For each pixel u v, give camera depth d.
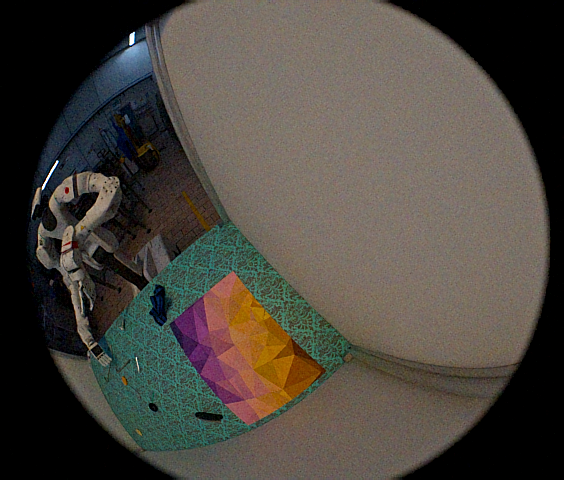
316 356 0.419
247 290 0.529
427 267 0.074
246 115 0.111
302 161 0.108
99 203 0.287
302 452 0.105
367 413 0.140
